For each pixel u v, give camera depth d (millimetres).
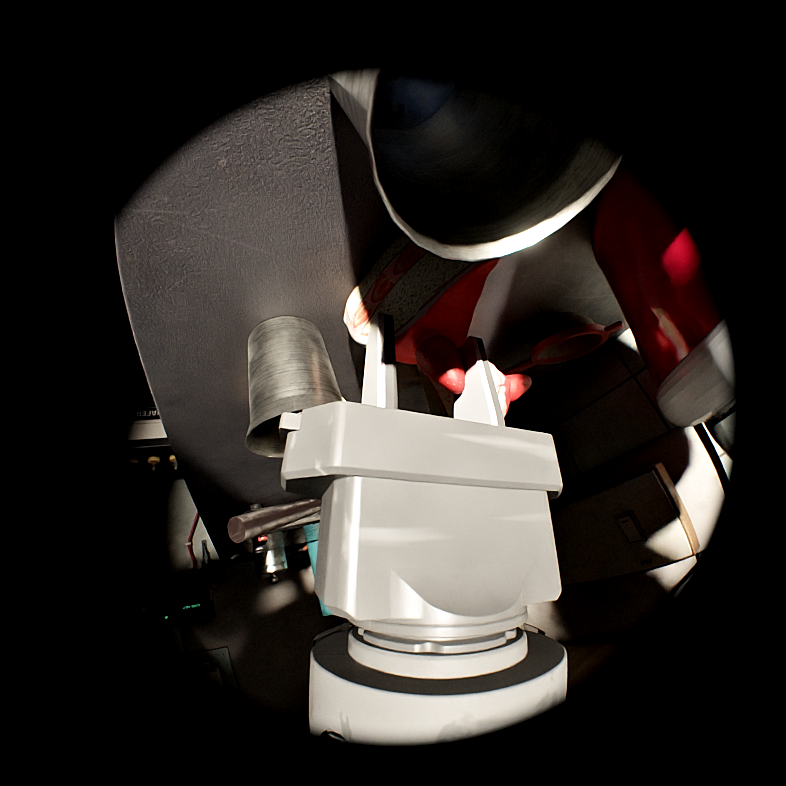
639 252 144
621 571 372
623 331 394
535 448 116
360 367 279
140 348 178
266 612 1321
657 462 374
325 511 105
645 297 149
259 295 178
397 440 97
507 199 89
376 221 161
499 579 90
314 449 93
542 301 275
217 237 139
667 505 326
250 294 176
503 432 114
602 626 427
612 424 418
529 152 86
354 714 62
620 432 408
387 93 104
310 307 200
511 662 75
